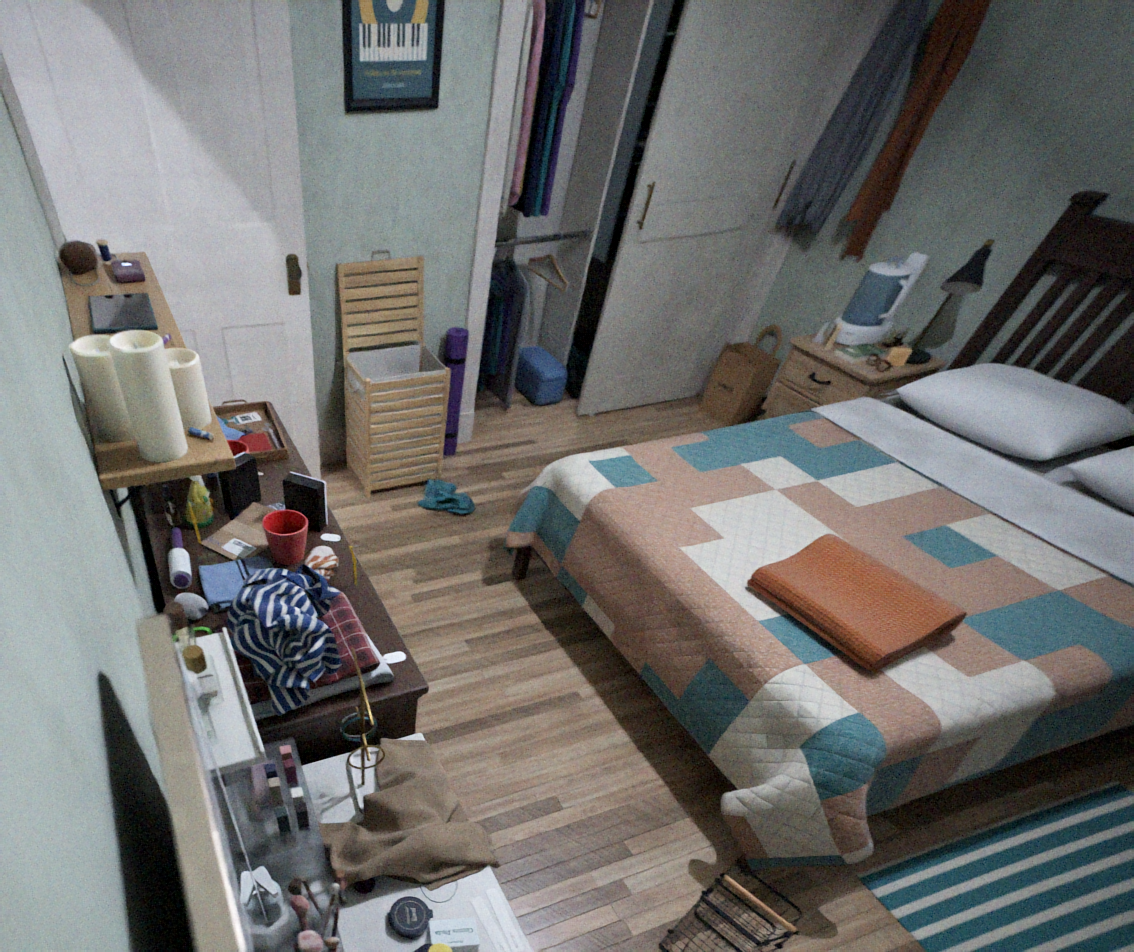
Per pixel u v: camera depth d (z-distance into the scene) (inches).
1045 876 80.03
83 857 12.84
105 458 39.36
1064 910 77.36
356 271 112.01
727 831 82.95
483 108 103.02
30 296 31.00
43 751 12.13
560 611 109.29
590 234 137.71
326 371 123.70
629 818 83.84
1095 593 77.74
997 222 108.80
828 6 113.29
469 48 97.63
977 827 84.33
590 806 84.86
